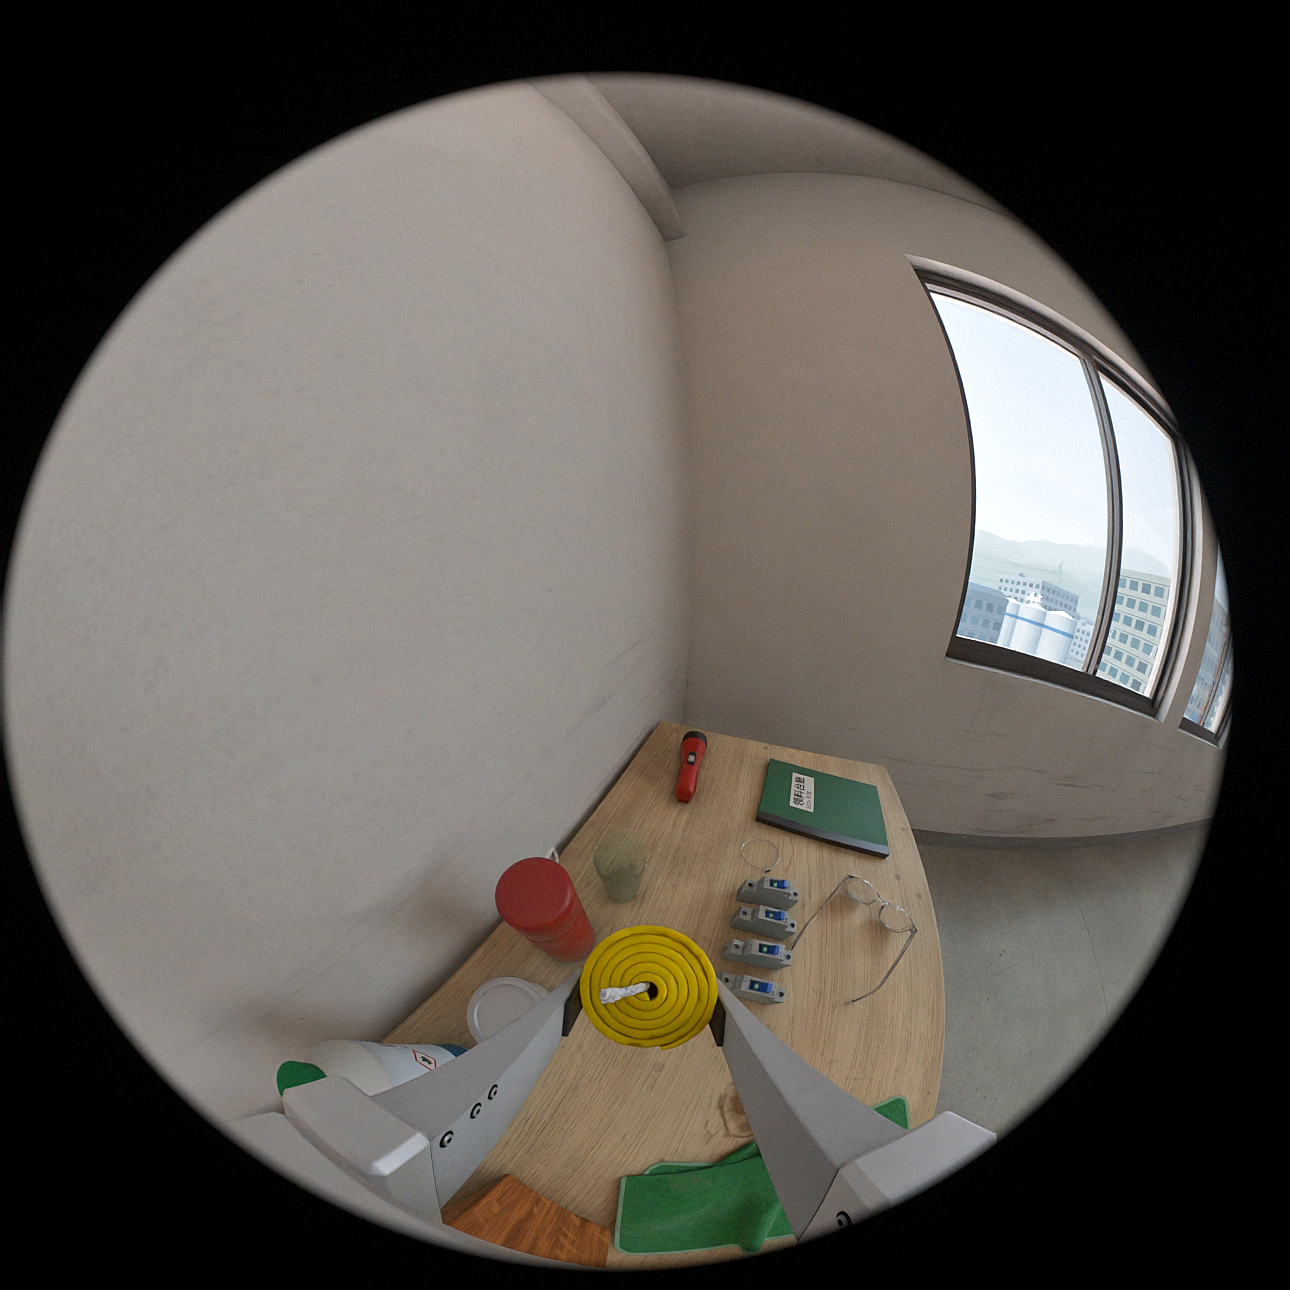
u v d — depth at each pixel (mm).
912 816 727
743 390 556
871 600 640
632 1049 117
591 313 206
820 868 296
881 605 626
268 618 83
